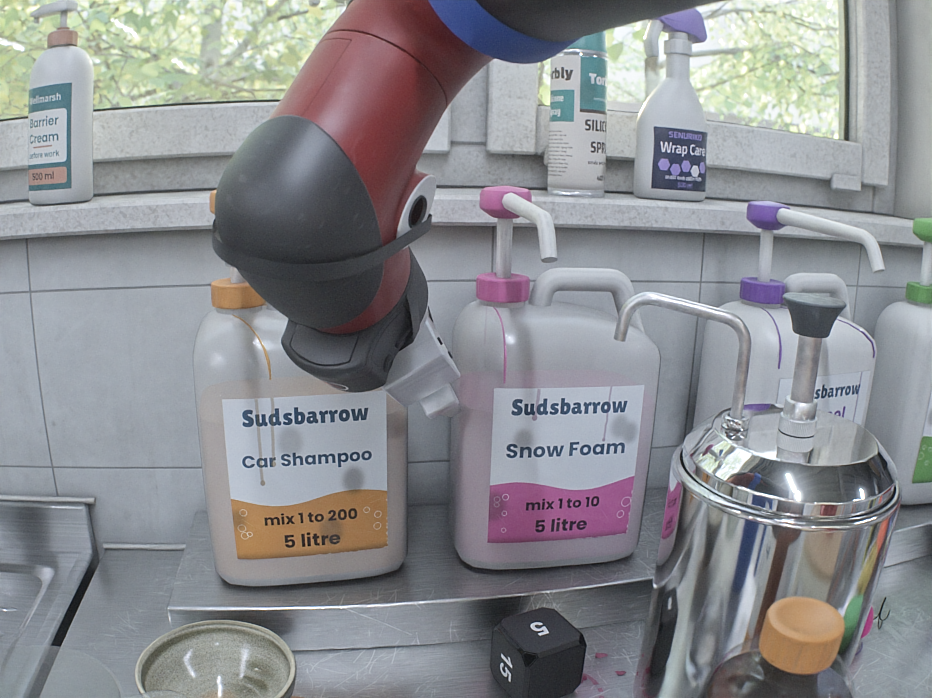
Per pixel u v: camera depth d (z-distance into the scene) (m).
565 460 0.651
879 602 0.666
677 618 0.479
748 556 0.426
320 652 0.622
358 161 0.356
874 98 0.941
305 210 0.340
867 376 0.703
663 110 0.783
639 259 0.795
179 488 0.771
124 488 0.760
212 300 0.615
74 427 0.733
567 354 0.628
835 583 0.411
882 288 0.865
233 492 0.602
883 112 0.949
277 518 0.616
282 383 0.589
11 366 0.704
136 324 0.720
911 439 0.753
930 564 0.726
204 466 0.608
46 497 0.738
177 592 0.615
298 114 0.357
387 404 0.623
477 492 0.658
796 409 0.466
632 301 0.488
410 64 0.369
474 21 0.319
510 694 0.564
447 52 0.375
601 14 0.274
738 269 0.819
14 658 0.550
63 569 0.712
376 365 0.463
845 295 0.736
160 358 0.733
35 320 0.698
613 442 0.653
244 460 0.596
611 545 0.682
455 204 0.716
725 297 0.825
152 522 0.775
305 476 0.614
